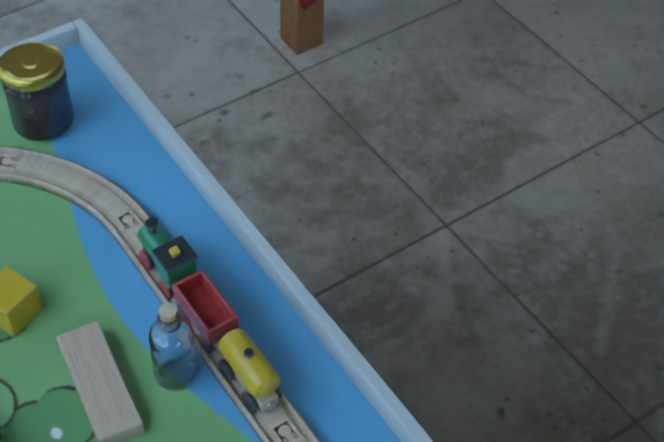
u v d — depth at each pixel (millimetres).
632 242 1913
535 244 1905
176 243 1063
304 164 2010
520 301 1830
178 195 1186
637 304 1829
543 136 2069
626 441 1668
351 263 1869
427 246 1897
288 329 1080
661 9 2312
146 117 1243
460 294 1834
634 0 2328
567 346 1774
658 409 1704
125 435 991
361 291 1833
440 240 1906
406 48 2216
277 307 1096
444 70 2178
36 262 1125
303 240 1898
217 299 1049
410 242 1901
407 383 1723
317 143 2044
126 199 1169
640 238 1919
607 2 2322
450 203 1959
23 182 1186
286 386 1039
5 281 1060
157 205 1176
